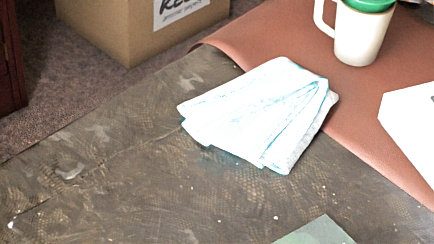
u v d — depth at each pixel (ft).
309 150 3.706
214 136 3.590
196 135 3.645
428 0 4.607
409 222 3.487
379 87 4.055
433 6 4.585
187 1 7.758
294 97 3.786
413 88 3.801
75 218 3.282
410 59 4.234
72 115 7.198
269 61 3.919
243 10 8.521
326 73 4.076
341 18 3.973
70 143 3.546
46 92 7.353
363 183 3.608
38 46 7.758
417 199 3.578
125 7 7.208
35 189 3.353
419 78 4.139
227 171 3.559
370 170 3.667
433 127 3.637
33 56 7.655
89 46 7.846
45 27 7.957
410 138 3.650
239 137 3.590
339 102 3.944
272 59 4.083
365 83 4.062
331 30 4.159
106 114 3.687
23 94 7.094
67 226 3.245
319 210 3.472
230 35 4.136
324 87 3.830
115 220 3.305
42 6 8.169
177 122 3.724
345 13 3.928
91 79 7.539
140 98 3.787
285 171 3.575
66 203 3.329
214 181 3.511
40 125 7.071
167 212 3.365
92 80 7.531
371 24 3.922
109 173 3.470
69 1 7.769
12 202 3.282
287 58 3.947
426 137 3.588
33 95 7.308
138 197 3.400
